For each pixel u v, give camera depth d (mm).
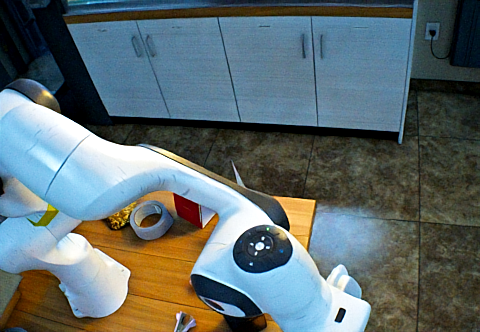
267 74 2370
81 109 2975
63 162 510
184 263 1161
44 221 828
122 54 2504
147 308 1084
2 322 1082
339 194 2330
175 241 1214
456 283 1877
